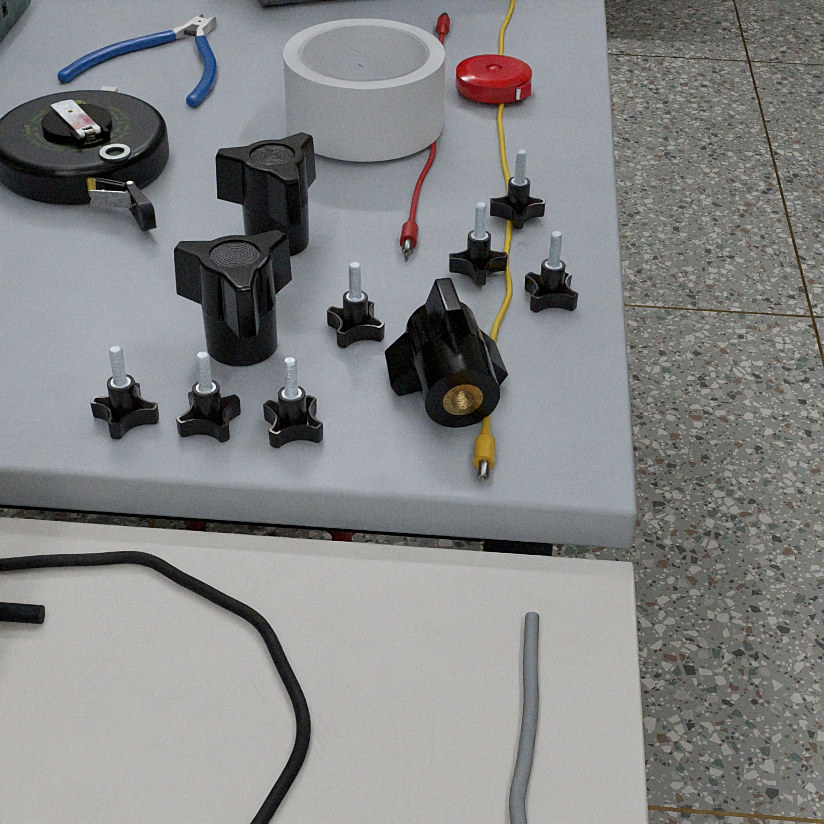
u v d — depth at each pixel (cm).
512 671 54.4
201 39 93.6
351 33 85.4
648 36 281.8
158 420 62.9
